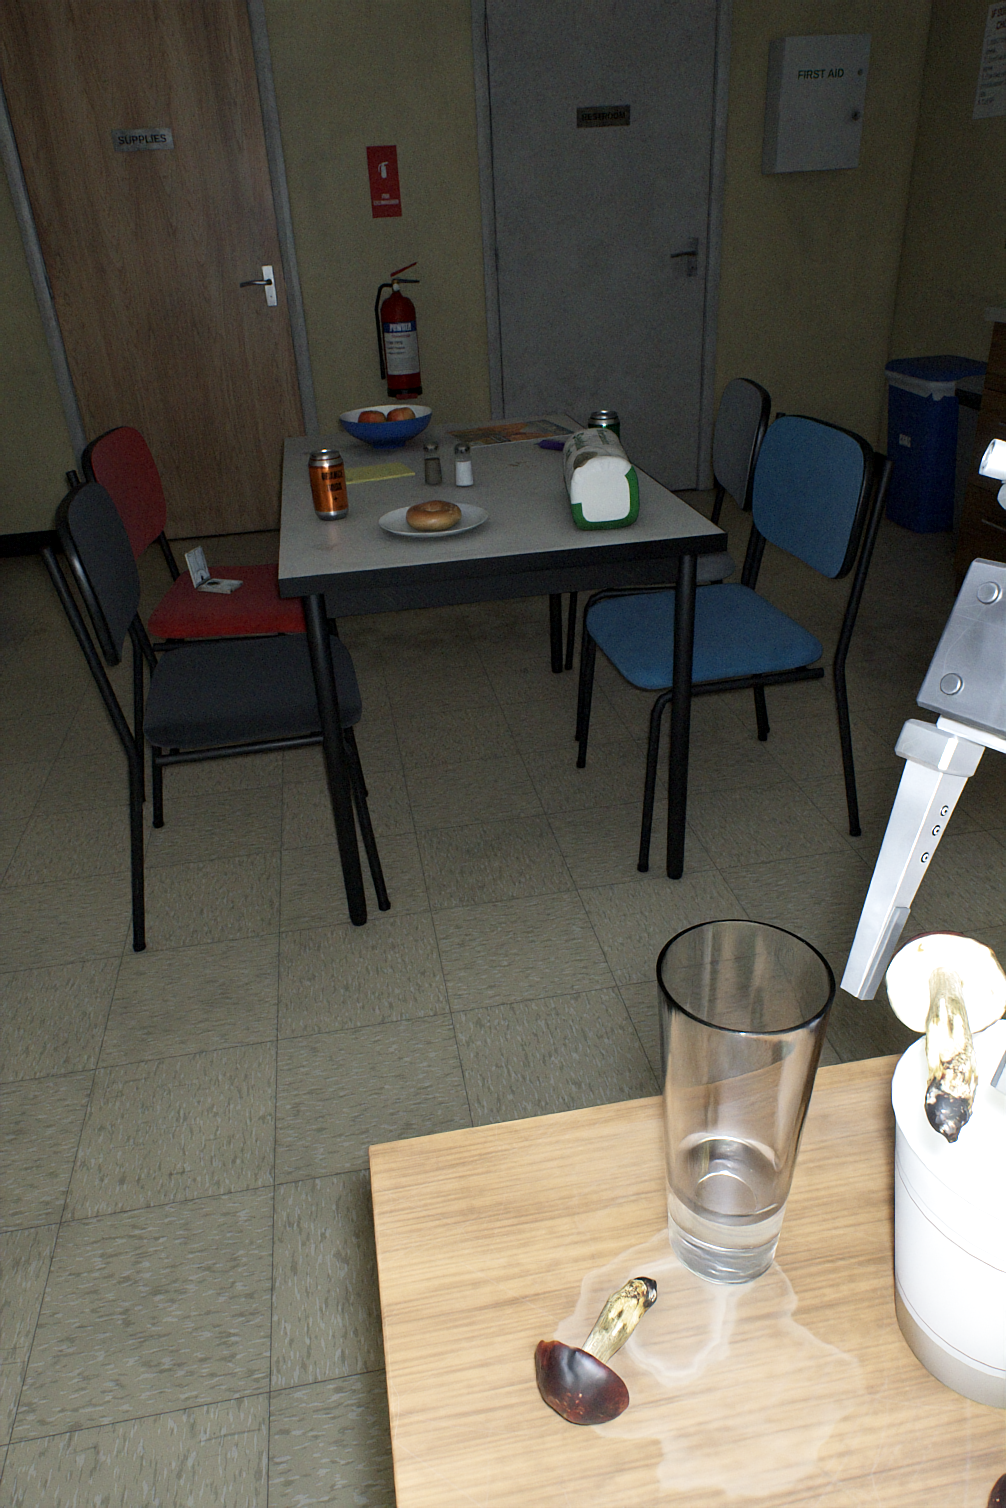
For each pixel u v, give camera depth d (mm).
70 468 4371
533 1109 1610
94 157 3875
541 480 2141
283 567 1707
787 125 4085
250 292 4176
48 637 3585
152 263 4070
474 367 4457
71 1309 1353
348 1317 1323
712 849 2218
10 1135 1619
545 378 4531
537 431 2587
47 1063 1755
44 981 1947
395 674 3141
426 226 4171
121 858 2310
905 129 4304
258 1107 1643
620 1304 376
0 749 2829
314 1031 1789
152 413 4326
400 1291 405
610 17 3945
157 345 4209
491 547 1744
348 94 3917
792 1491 335
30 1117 1650
